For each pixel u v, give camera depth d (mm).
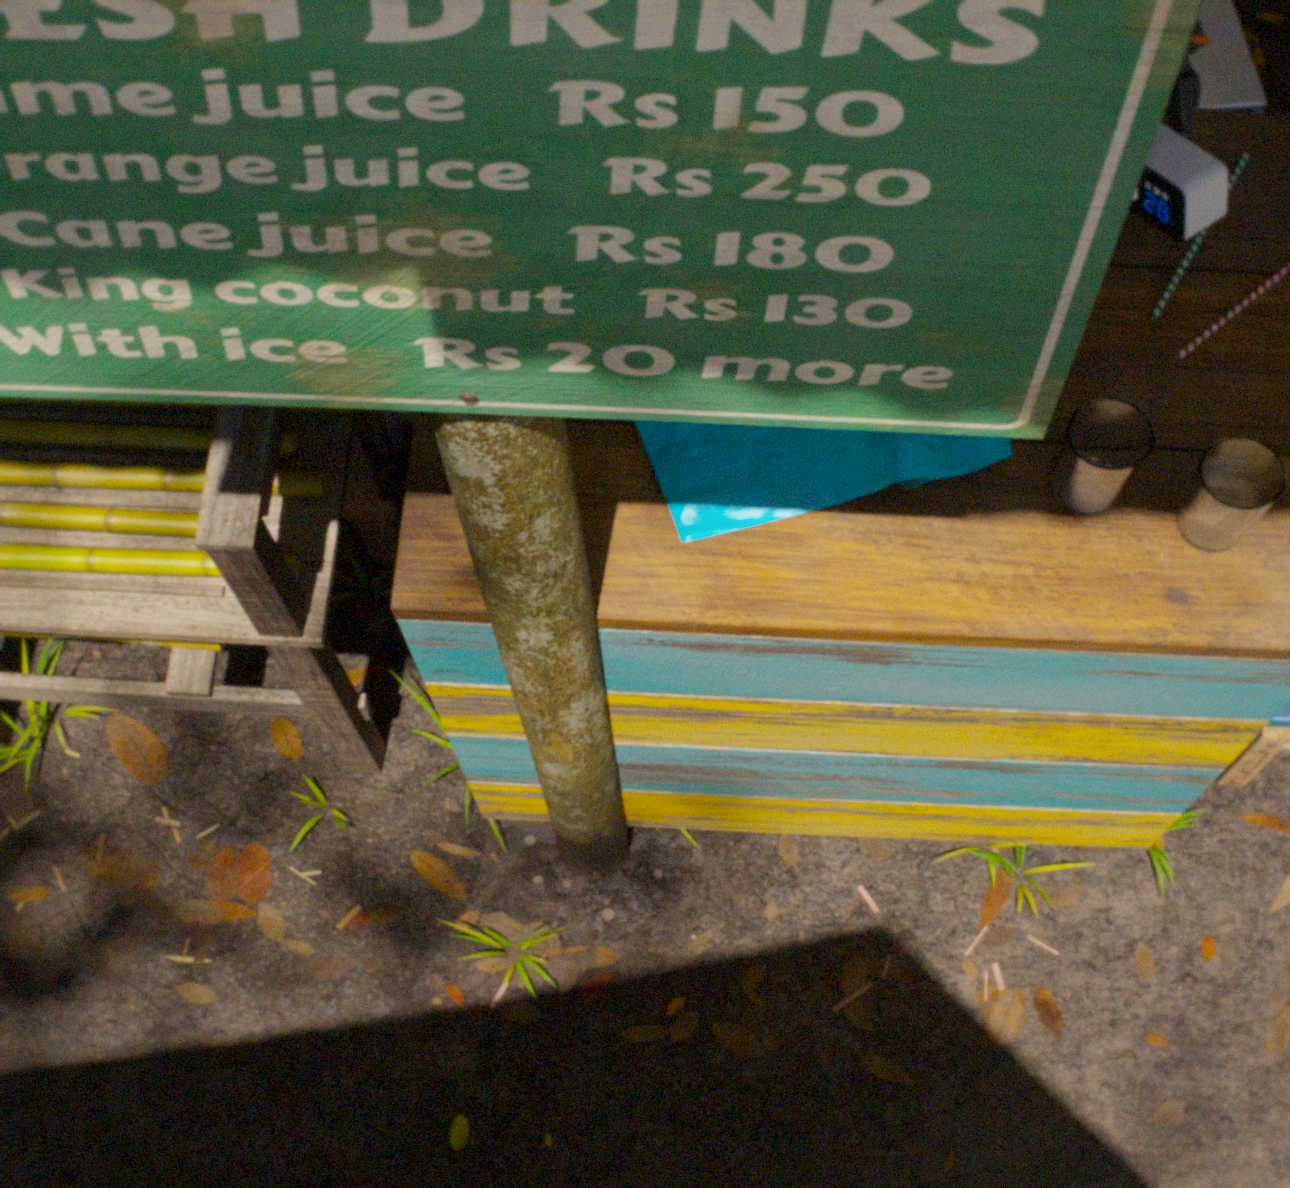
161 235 1016
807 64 846
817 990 2471
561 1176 2392
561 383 1158
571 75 864
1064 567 1716
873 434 1717
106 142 932
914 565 1719
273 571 1925
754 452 1753
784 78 857
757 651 1772
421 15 827
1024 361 1097
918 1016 2458
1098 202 936
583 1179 2390
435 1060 2448
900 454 1705
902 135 893
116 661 2651
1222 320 1797
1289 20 3011
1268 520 1729
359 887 2532
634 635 1750
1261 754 2263
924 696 1870
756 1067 2438
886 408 1164
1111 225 955
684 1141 2406
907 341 1083
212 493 1841
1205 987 2462
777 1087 2429
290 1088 2437
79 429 2138
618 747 2098
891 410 1166
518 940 2501
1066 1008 2457
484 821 2562
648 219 978
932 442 1730
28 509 2104
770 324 1075
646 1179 2389
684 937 2500
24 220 1007
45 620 2086
